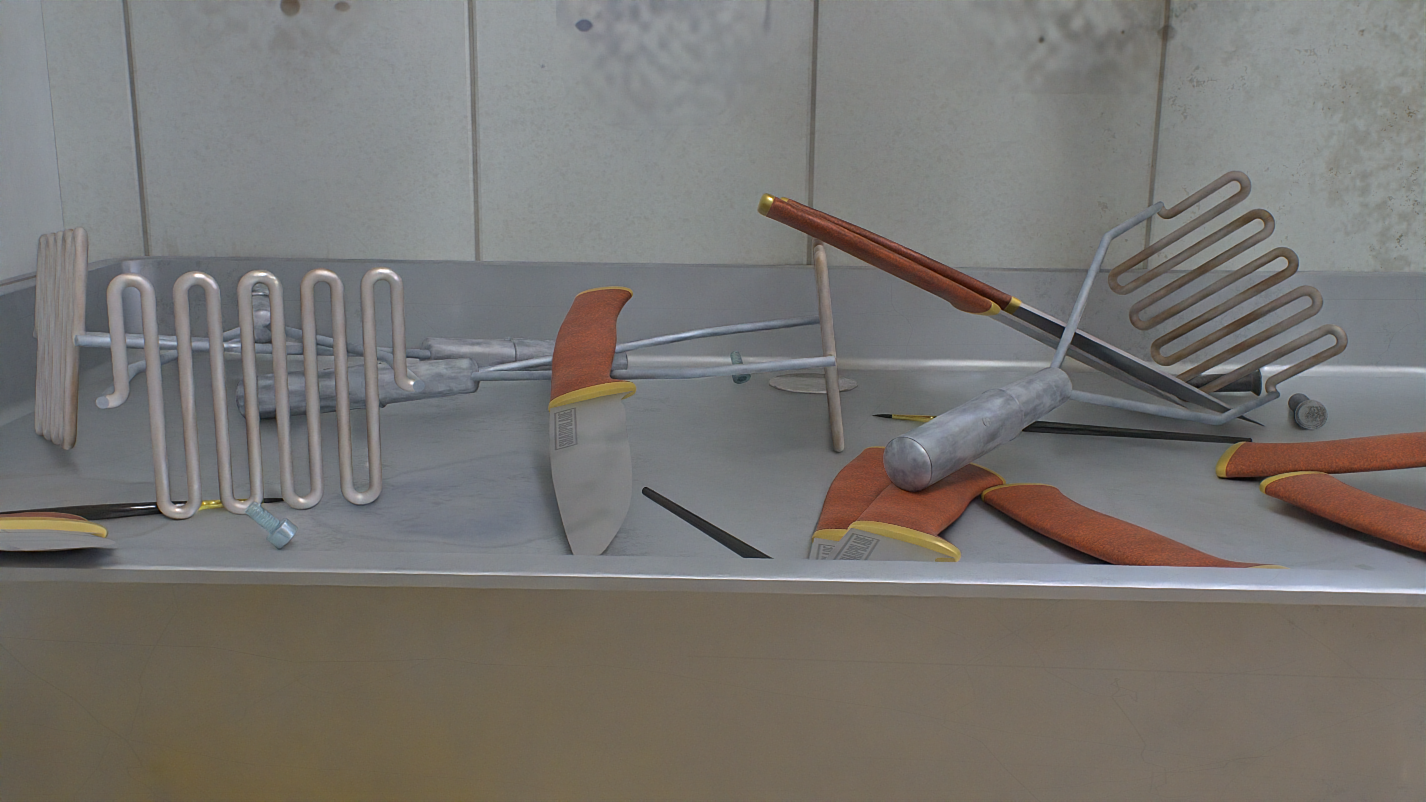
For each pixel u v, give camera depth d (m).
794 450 0.629
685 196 0.824
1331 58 0.797
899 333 0.814
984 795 0.324
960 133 0.812
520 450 0.624
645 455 0.617
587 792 0.327
